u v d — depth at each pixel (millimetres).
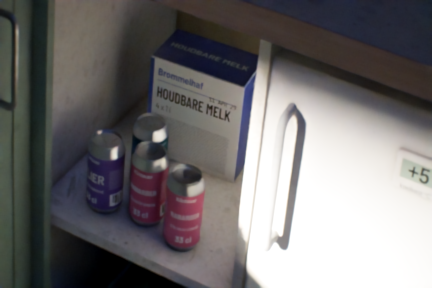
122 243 1621
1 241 1567
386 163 1299
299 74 1309
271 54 1352
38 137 1567
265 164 1385
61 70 1656
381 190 1317
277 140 1306
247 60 1800
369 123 1289
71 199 1699
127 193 1735
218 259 1619
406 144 1275
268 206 1351
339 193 1348
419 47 1238
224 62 1782
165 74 1769
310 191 1368
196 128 1787
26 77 1512
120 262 2128
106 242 1625
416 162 1265
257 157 1419
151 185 1620
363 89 1278
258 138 1406
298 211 1389
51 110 1556
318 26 1247
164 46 1803
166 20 2028
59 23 1607
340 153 1325
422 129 1257
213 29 2052
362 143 1304
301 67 1307
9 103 1434
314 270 1414
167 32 2050
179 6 1326
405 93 1282
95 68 1776
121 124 1915
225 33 2042
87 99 1778
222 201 1752
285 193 1388
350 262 1381
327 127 1319
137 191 1631
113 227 1652
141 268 2006
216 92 1741
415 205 1302
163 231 1625
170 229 1603
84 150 1820
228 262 1616
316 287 1423
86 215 1668
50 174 1608
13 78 1406
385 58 1219
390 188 1310
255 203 1420
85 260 1949
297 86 1317
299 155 1355
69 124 1735
